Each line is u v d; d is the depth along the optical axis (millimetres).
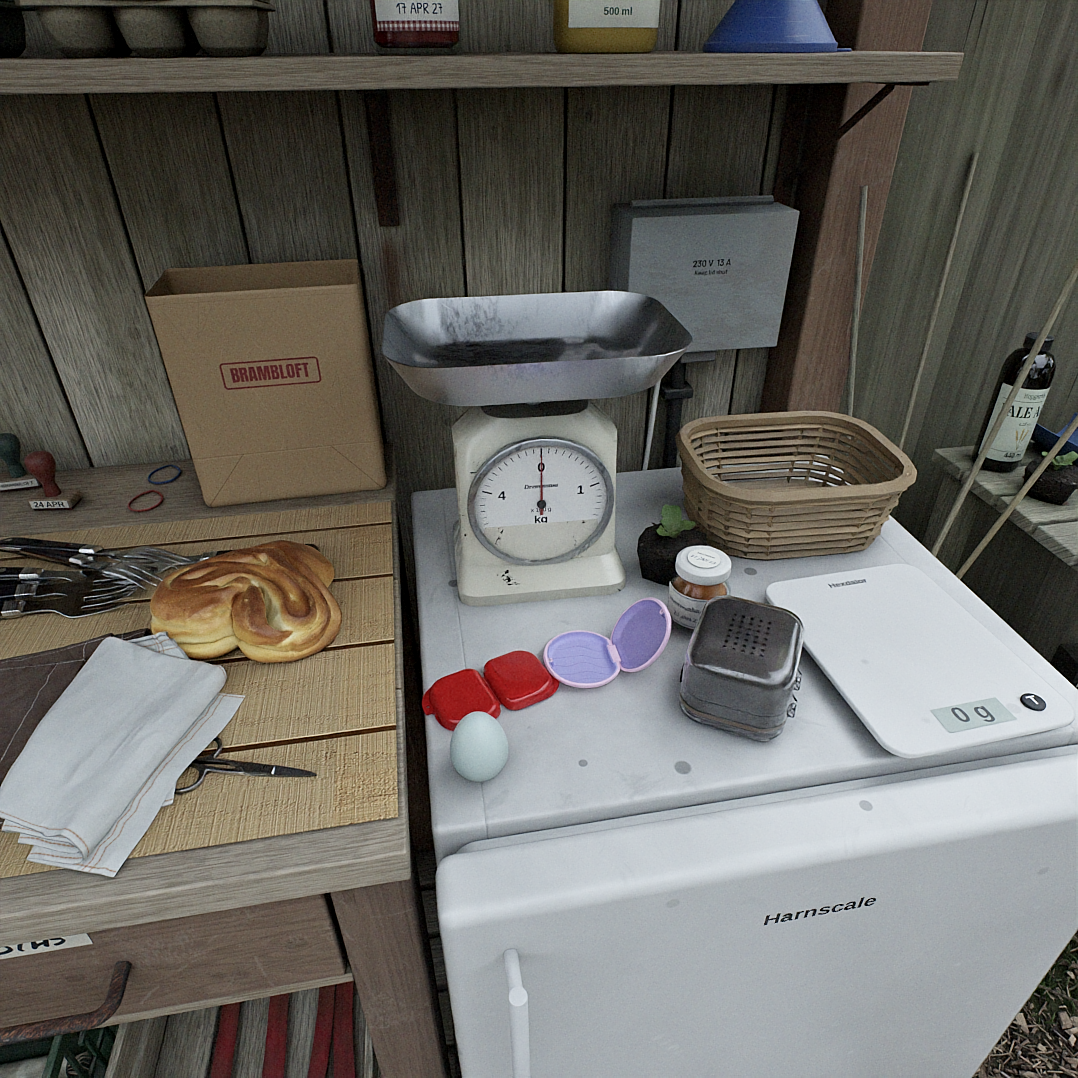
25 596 678
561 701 626
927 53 600
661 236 799
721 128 835
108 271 804
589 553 747
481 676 651
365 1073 852
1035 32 937
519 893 490
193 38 566
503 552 731
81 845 458
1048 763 576
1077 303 1170
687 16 771
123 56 589
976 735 571
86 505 837
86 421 886
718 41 644
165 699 558
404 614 958
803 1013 647
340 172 792
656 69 572
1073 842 565
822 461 908
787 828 529
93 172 754
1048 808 544
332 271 825
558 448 679
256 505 836
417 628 1145
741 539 782
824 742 589
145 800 500
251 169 776
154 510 828
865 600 708
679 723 606
